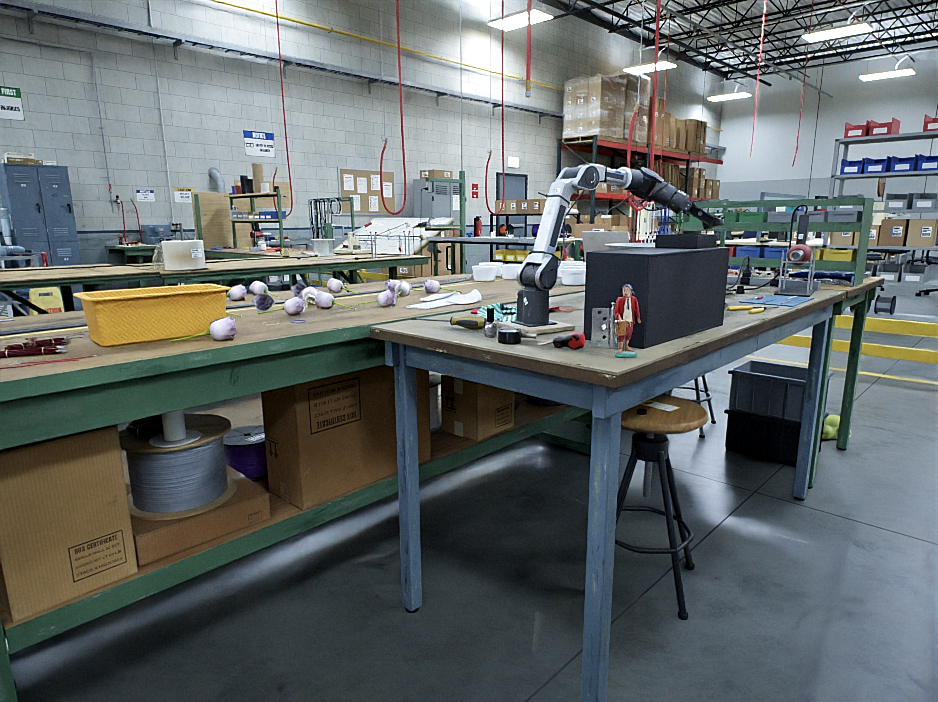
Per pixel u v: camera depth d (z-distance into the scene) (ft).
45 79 23.511
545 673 5.179
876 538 7.326
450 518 7.874
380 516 7.937
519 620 5.865
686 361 4.435
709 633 5.666
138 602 6.174
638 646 5.499
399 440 5.614
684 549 6.624
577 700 4.886
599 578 4.263
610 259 4.442
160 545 5.147
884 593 6.254
